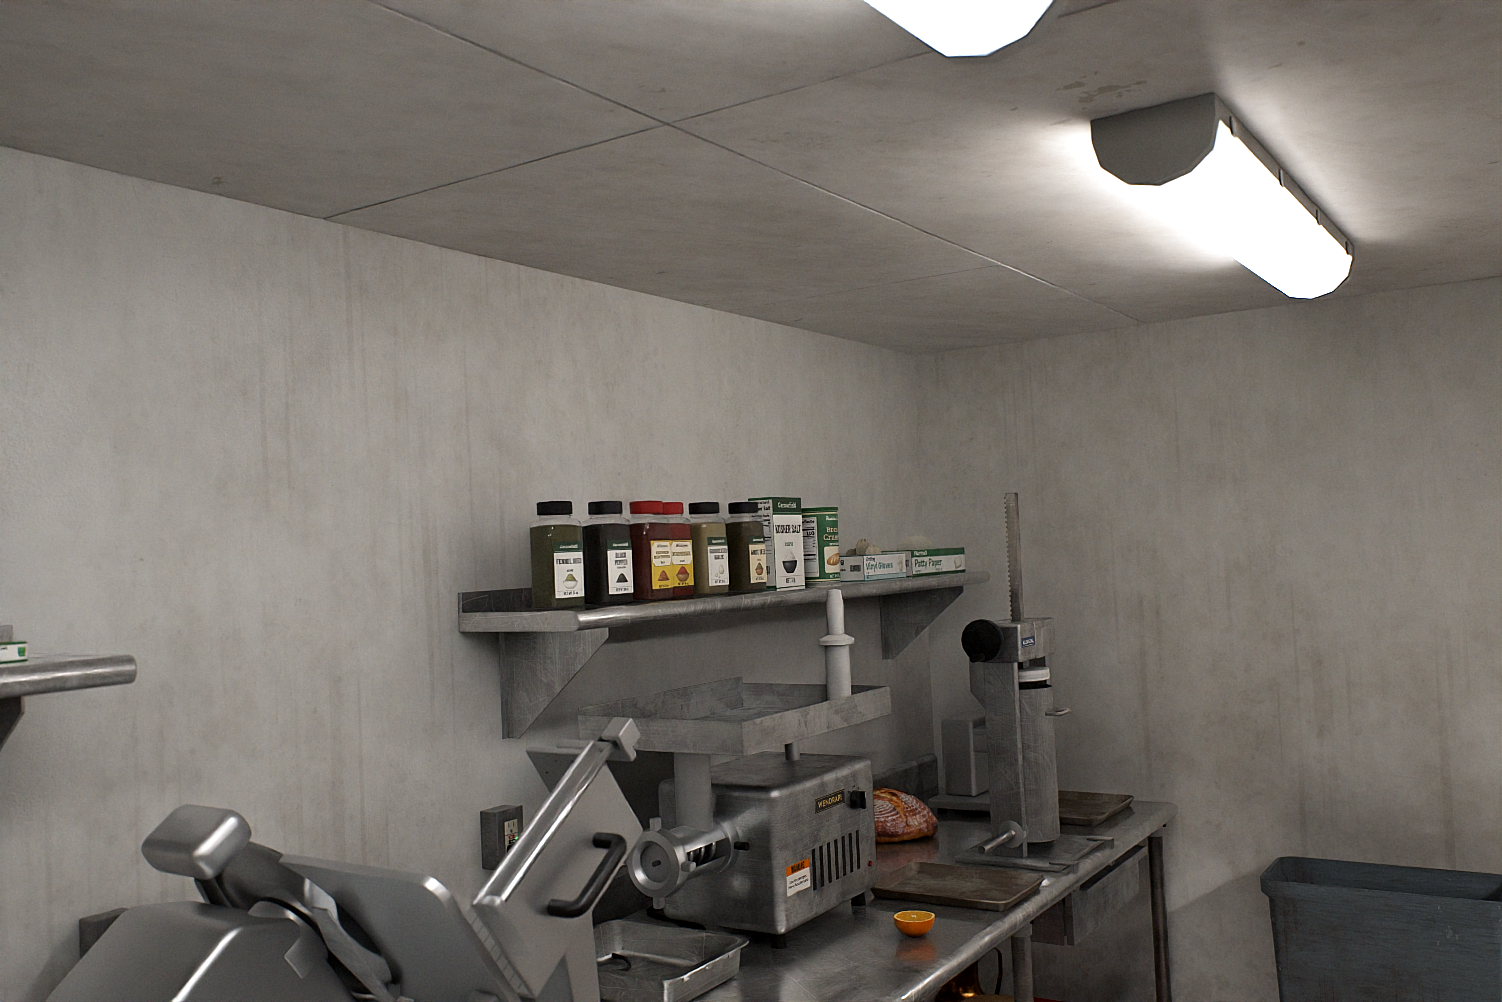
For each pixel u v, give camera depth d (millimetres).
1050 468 3876
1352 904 3147
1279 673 3518
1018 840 3021
